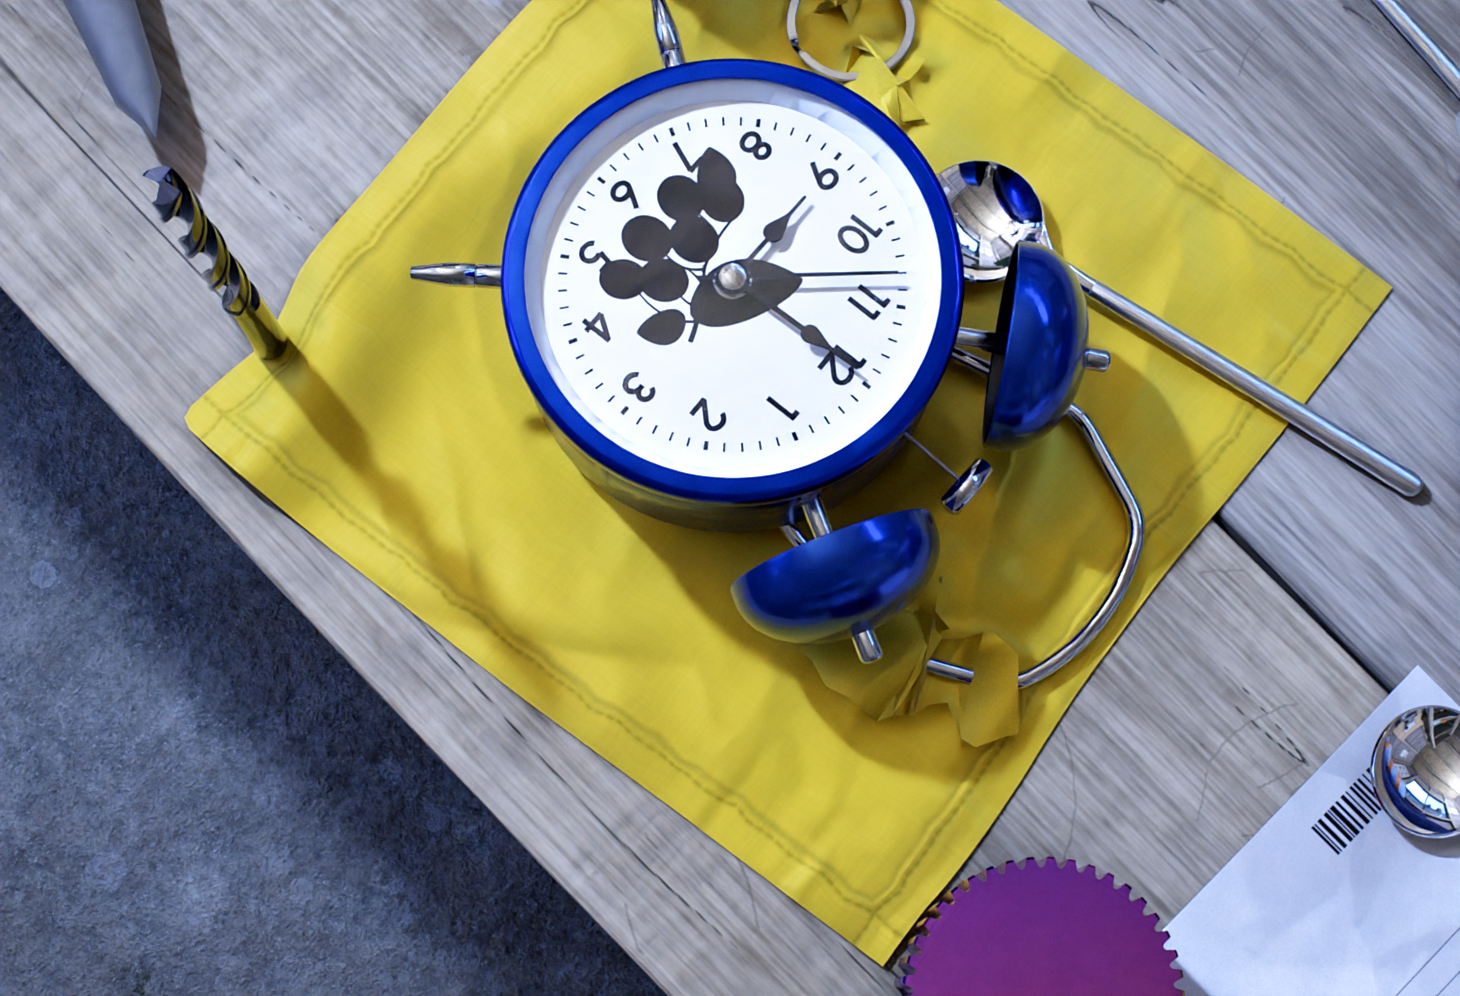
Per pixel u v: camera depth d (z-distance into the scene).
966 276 0.609
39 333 1.494
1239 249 0.619
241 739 1.446
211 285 0.547
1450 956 0.585
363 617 0.599
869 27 0.628
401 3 0.630
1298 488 0.607
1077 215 0.620
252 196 0.620
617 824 0.590
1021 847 0.589
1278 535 0.605
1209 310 0.615
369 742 1.447
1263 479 0.608
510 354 0.611
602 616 0.599
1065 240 0.619
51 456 1.478
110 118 0.623
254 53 0.627
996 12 0.630
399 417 0.607
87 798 1.438
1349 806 0.592
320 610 0.599
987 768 0.592
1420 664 0.599
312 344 0.606
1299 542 0.605
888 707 0.591
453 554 0.601
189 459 0.606
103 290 0.614
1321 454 0.609
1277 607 0.602
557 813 0.590
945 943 0.551
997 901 0.553
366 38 0.628
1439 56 0.625
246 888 1.429
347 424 0.603
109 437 1.481
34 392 1.486
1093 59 0.629
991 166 0.615
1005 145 0.623
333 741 1.447
